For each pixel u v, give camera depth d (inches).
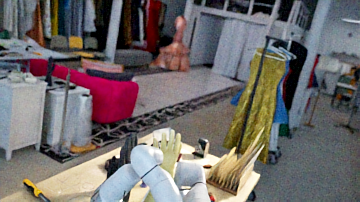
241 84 411.87
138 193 57.92
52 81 153.50
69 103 142.95
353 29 478.53
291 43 174.95
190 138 186.85
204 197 37.14
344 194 156.75
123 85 178.06
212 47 544.45
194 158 77.44
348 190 162.32
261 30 429.39
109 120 177.49
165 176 33.09
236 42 446.46
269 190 144.37
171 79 346.83
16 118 121.10
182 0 548.97
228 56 453.66
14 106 118.46
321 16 219.79
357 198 155.45
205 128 210.22
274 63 133.52
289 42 172.26
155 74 355.00
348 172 186.86
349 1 476.18
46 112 140.22
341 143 243.02
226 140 147.53
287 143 215.59
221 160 73.04
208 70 471.97
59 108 138.41
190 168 44.19
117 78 182.92
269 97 136.44
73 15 319.73
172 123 206.15
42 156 131.81
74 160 134.07
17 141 124.68
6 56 133.93
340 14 483.88
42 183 54.80
